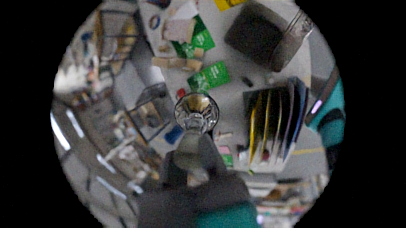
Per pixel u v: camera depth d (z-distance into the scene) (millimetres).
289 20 128
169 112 1990
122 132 1752
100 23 449
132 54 1212
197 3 227
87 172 1937
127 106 3231
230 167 707
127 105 3175
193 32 322
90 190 1289
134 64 1318
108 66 2048
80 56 823
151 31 388
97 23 433
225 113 479
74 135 2220
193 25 287
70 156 1347
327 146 140
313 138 758
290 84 204
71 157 1381
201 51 334
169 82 540
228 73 358
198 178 3787
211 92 453
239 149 526
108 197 1971
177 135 1933
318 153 747
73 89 1442
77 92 1802
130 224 1424
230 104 439
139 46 1059
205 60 379
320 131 198
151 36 408
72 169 1084
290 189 1194
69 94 1397
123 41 1185
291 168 1214
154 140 3505
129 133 1859
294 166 1154
